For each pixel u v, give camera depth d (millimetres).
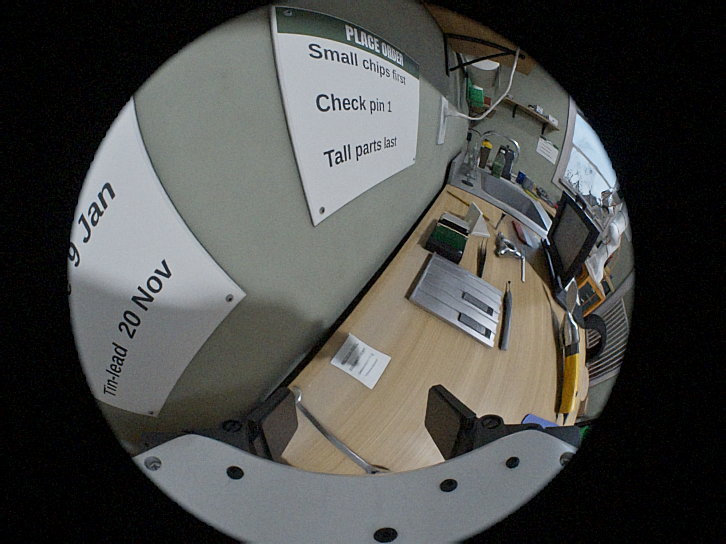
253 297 97
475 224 276
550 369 103
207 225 53
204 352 73
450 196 402
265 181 67
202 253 54
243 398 126
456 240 238
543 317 163
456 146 459
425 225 319
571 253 125
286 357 169
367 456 110
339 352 189
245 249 77
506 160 532
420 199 315
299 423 138
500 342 165
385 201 186
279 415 56
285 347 158
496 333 174
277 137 56
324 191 100
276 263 102
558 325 139
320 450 117
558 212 167
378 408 147
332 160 89
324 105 58
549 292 186
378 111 88
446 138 287
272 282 106
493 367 148
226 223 61
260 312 108
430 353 178
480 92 228
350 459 109
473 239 289
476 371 152
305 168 78
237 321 92
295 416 72
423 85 101
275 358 150
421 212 376
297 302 141
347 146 91
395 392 156
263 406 53
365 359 178
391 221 234
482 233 290
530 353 138
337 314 234
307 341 195
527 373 122
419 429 124
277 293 115
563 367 87
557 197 531
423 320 205
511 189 543
